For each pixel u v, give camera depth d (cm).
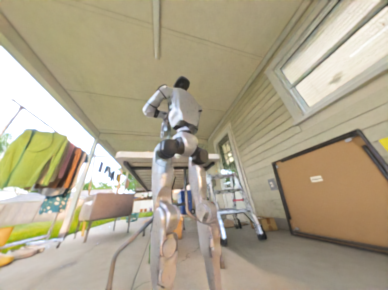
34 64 156.7
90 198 210.0
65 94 207.2
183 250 109.2
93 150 298.0
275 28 154.2
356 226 85.3
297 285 54.7
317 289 51.4
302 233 114.1
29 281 79.9
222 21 144.0
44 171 142.0
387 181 76.6
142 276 73.5
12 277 87.8
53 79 184.0
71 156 178.5
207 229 51.8
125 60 172.9
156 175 51.1
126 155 73.2
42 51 155.5
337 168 100.3
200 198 61.4
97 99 228.4
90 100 229.1
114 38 149.8
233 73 204.3
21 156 135.0
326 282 54.9
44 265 104.3
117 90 214.9
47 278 81.7
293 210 127.5
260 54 180.7
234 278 63.6
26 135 141.8
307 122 128.0
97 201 198.0
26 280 81.6
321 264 68.9
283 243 104.1
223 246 109.9
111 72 186.2
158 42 152.2
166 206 43.8
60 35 143.2
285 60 155.7
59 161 151.7
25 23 132.0
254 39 163.0
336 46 109.5
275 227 147.3
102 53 162.9
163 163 53.7
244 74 207.6
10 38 131.7
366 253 76.0
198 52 171.4
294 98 142.0
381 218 76.3
